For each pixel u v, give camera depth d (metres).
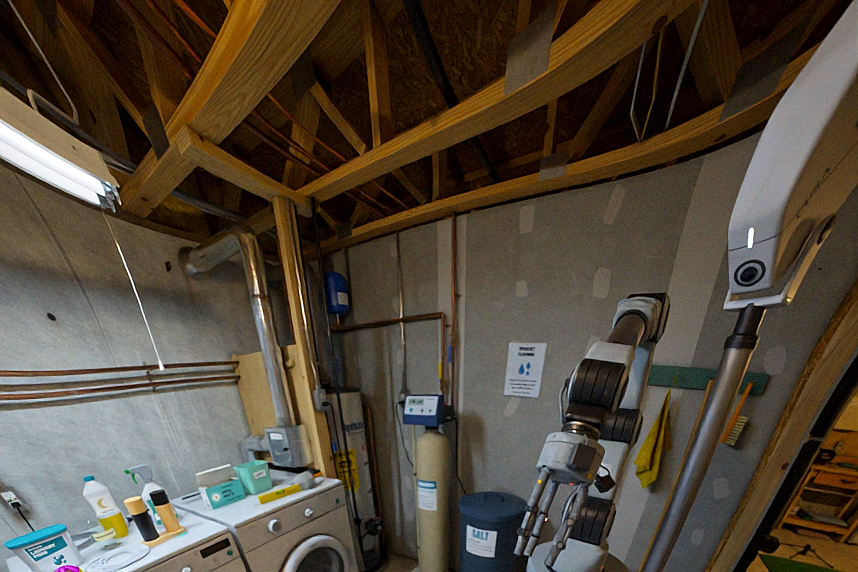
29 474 1.106
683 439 1.399
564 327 1.417
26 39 0.943
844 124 0.326
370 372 2.089
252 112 0.798
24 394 1.004
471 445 2.003
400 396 2.025
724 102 0.809
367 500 2.334
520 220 1.257
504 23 0.863
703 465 0.629
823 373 0.991
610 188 1.055
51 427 1.127
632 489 1.641
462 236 1.403
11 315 0.961
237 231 1.113
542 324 1.457
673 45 0.938
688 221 1.000
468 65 0.949
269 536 1.399
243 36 0.630
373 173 1.030
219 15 0.858
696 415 1.322
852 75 0.304
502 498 1.823
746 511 1.360
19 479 1.084
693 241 1.021
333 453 1.815
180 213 1.274
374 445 2.404
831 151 0.337
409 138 0.884
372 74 0.844
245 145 1.182
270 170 1.380
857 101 0.319
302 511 1.531
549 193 1.636
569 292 1.327
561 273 1.301
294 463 1.665
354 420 1.981
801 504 3.360
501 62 0.944
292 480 1.753
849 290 0.899
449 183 1.540
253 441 1.794
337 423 1.909
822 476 2.871
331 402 1.829
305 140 1.058
